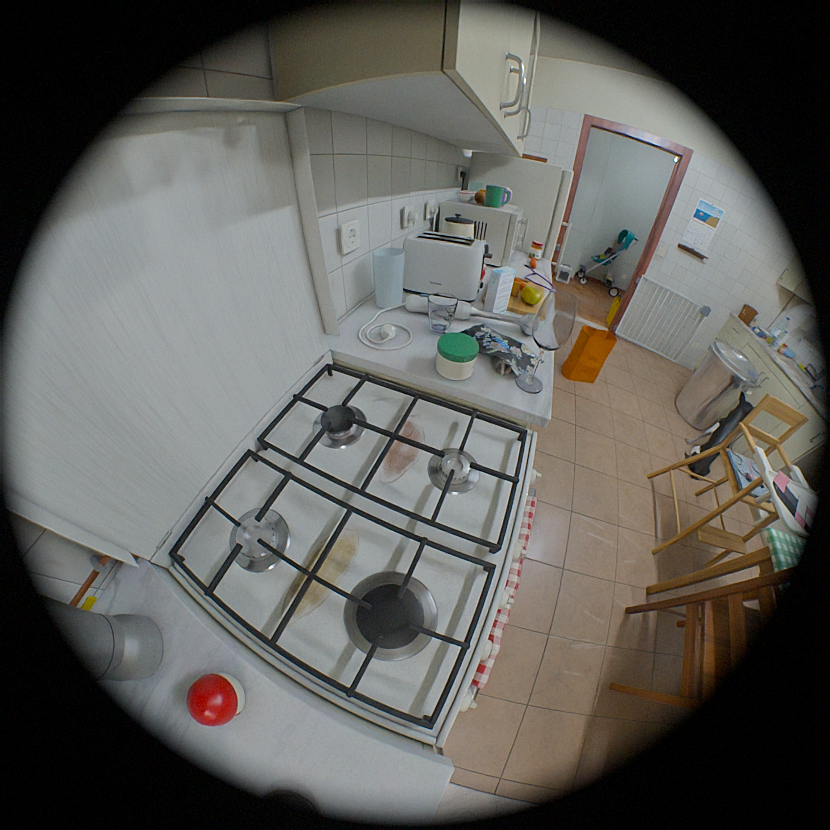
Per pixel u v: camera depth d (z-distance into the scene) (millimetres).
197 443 368
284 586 348
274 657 270
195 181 220
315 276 507
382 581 365
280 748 160
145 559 291
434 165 897
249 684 210
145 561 288
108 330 196
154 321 251
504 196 1021
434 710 221
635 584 966
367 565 384
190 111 161
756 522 1013
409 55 180
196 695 153
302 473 487
